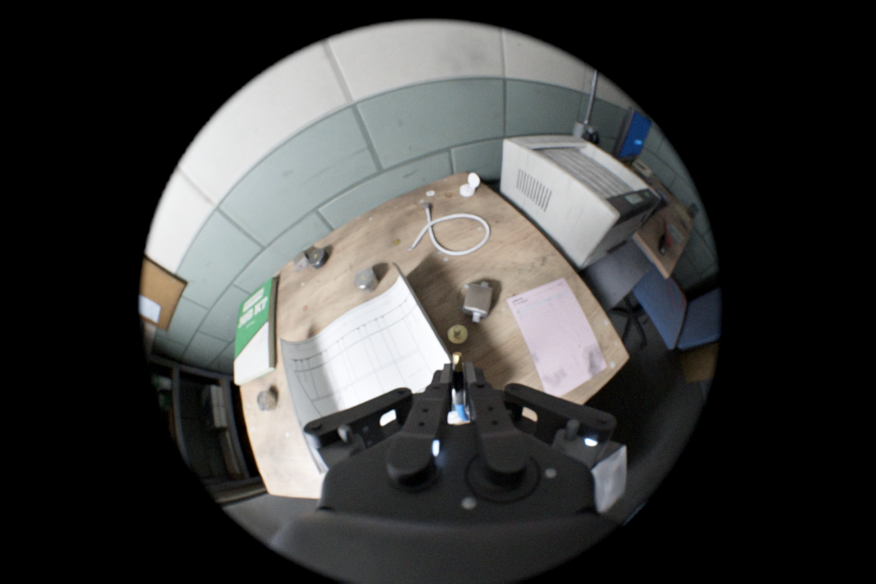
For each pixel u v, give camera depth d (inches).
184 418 14.92
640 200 8.48
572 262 15.45
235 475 18.33
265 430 12.59
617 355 10.00
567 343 11.41
